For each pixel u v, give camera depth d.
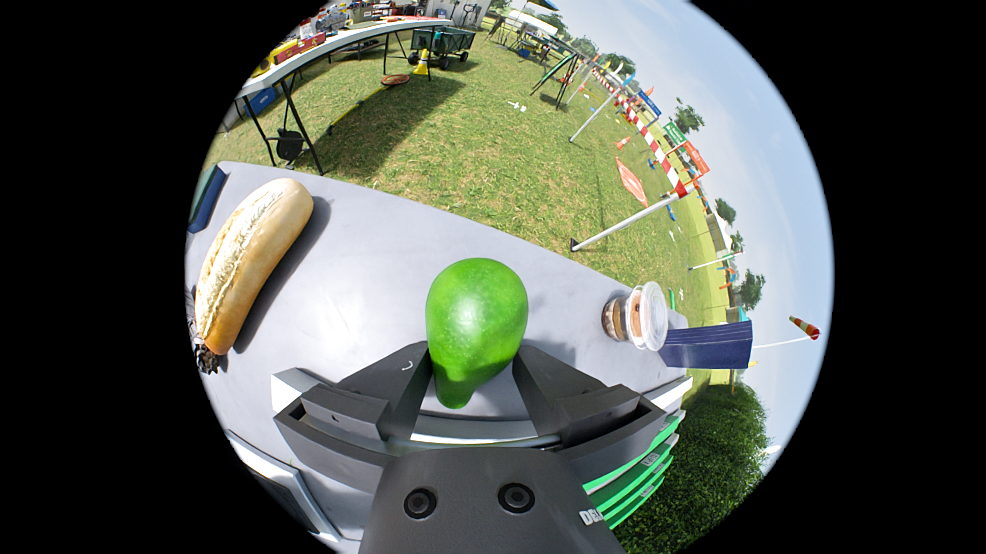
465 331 0.086
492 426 0.115
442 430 0.092
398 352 0.092
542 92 2.007
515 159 1.242
